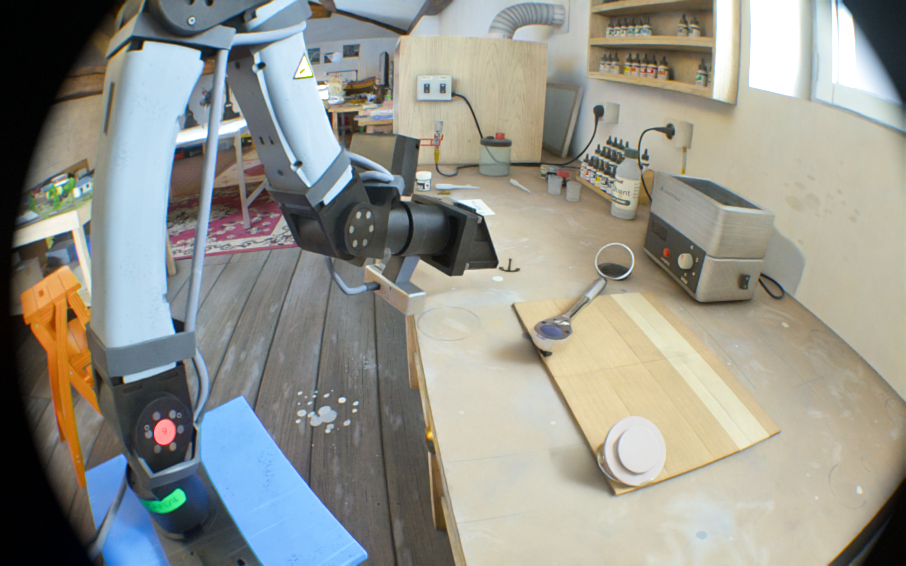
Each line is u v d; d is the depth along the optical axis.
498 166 1.254
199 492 0.244
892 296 0.383
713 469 0.313
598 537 0.265
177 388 0.218
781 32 0.573
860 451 0.292
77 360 0.882
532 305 0.542
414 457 1.289
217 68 0.182
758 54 0.597
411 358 1.505
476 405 0.389
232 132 2.554
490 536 0.268
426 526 1.064
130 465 0.207
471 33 2.830
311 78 0.266
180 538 0.220
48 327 0.903
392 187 0.378
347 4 4.845
